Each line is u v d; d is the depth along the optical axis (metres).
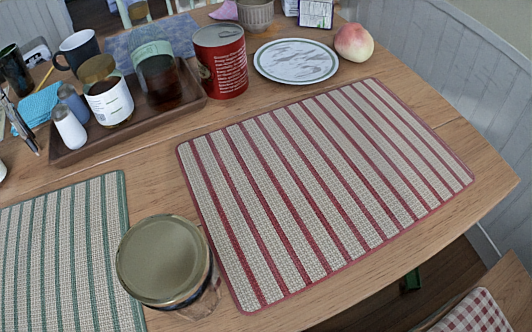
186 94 0.547
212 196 0.408
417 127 0.462
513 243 0.801
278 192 0.404
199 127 0.499
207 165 0.443
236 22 0.744
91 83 0.426
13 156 0.495
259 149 0.455
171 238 0.251
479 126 0.871
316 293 0.315
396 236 0.346
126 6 2.595
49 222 0.392
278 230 0.369
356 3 1.290
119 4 0.947
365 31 0.544
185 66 0.572
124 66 0.645
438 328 0.463
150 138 0.491
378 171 0.413
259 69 0.568
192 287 0.222
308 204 0.389
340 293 0.312
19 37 1.899
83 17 2.950
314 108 0.505
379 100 0.509
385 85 0.540
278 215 0.382
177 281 0.225
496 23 0.656
